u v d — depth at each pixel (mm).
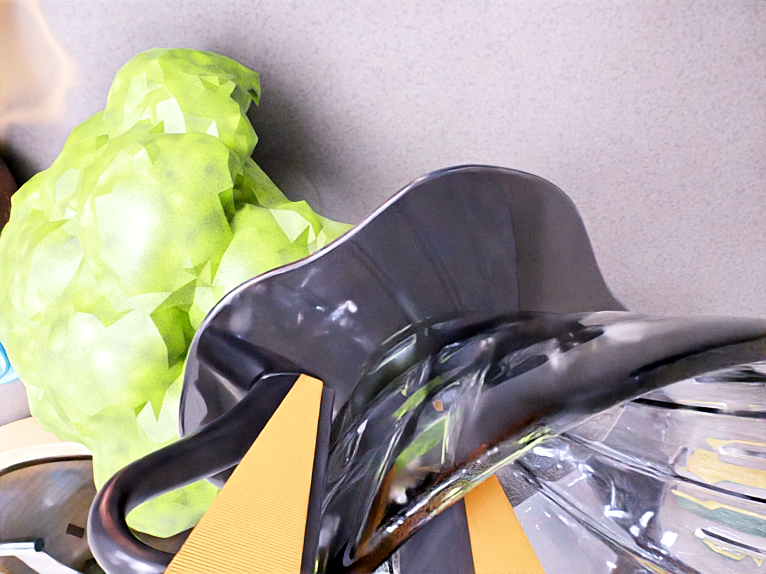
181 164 193
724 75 275
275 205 251
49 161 300
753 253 335
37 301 202
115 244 188
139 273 188
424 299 149
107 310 191
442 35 264
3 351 368
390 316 149
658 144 296
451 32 264
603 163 302
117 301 191
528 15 259
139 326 189
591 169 304
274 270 138
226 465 126
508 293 156
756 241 331
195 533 63
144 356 189
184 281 193
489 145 296
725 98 282
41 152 298
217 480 154
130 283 189
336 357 149
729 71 274
